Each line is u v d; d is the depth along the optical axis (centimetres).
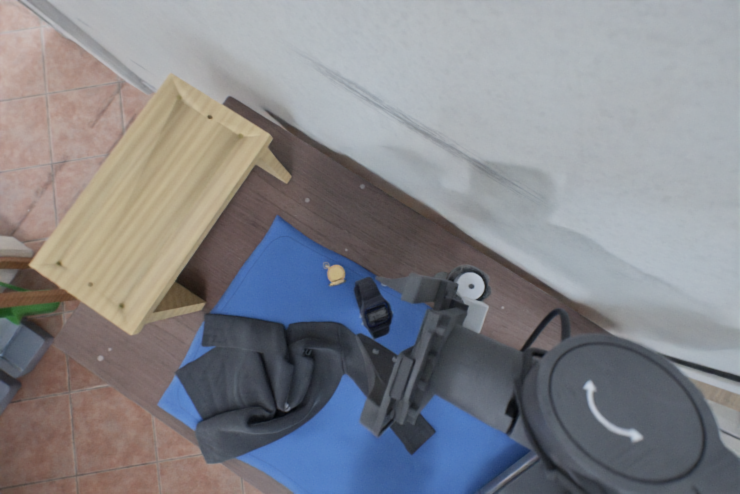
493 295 52.3
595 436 10.8
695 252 24.3
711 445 9.8
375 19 21.7
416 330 51.7
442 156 34.5
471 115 25.1
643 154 18.9
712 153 16.3
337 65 30.0
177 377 51.1
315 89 38.0
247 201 54.1
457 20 18.0
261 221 53.7
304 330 51.8
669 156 18.0
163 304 43.2
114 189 39.8
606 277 38.3
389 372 24.7
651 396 11.0
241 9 31.0
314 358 50.0
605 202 25.2
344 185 54.2
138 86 129.7
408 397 18.4
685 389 10.8
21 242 130.6
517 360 18.9
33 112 135.7
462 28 18.3
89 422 124.0
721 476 9.4
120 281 38.8
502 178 31.2
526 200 32.4
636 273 32.9
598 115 18.2
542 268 49.3
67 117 135.4
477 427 50.4
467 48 19.3
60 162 133.6
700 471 9.6
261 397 48.7
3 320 122.4
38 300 110.5
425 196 50.8
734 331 31.9
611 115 17.7
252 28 33.2
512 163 27.8
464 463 50.0
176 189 39.8
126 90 136.3
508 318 52.0
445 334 19.6
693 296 30.4
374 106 33.2
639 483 9.9
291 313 52.2
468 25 17.9
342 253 53.1
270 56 36.9
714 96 13.9
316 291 52.5
